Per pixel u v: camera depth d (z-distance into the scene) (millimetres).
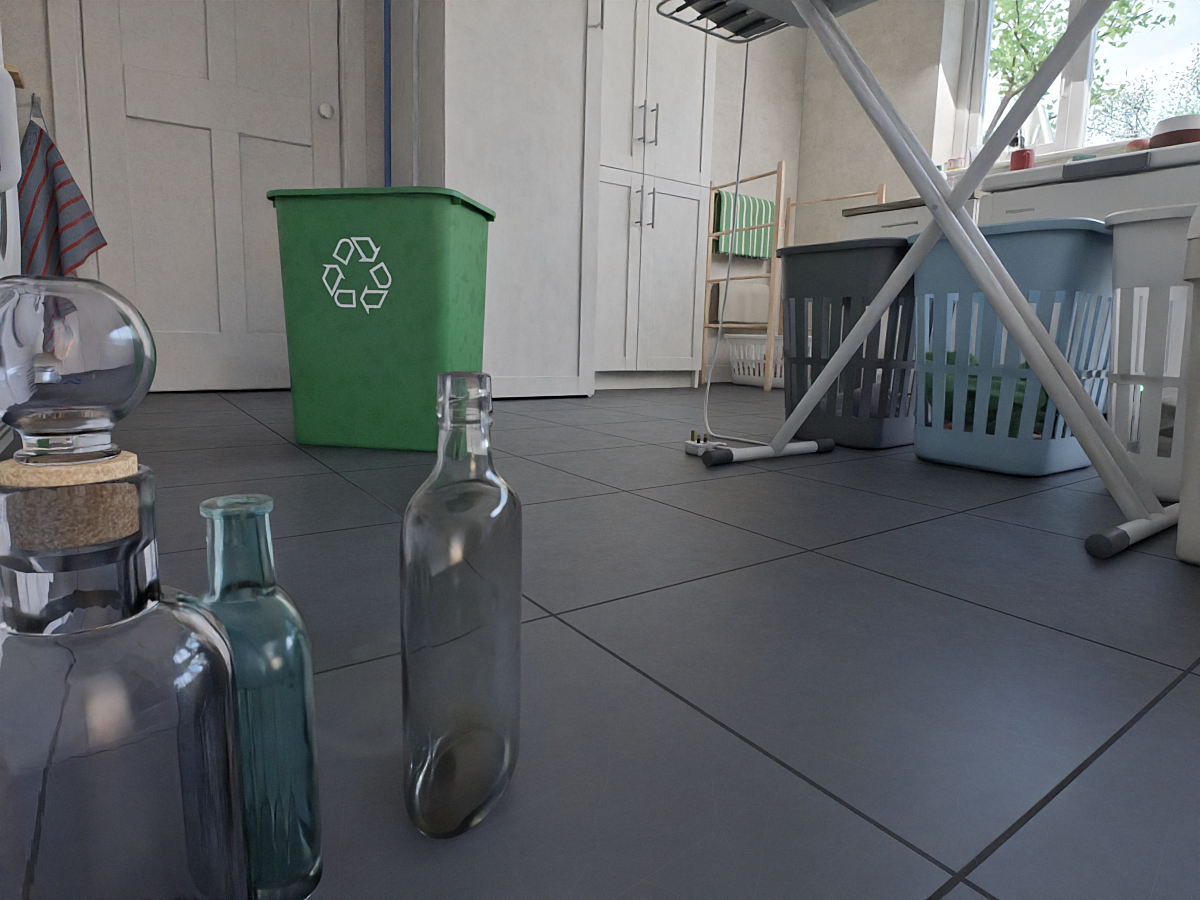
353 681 457
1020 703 450
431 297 1284
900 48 3483
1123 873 302
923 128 3417
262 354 2538
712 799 348
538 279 2467
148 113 2229
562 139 2442
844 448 1547
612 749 389
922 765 381
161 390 2366
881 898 287
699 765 377
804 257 1568
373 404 1347
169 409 1926
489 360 2399
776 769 374
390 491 1007
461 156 2226
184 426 1604
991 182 2520
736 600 620
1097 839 323
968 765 381
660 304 3191
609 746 392
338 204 1283
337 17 2521
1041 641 547
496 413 2045
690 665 493
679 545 782
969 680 480
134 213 2257
